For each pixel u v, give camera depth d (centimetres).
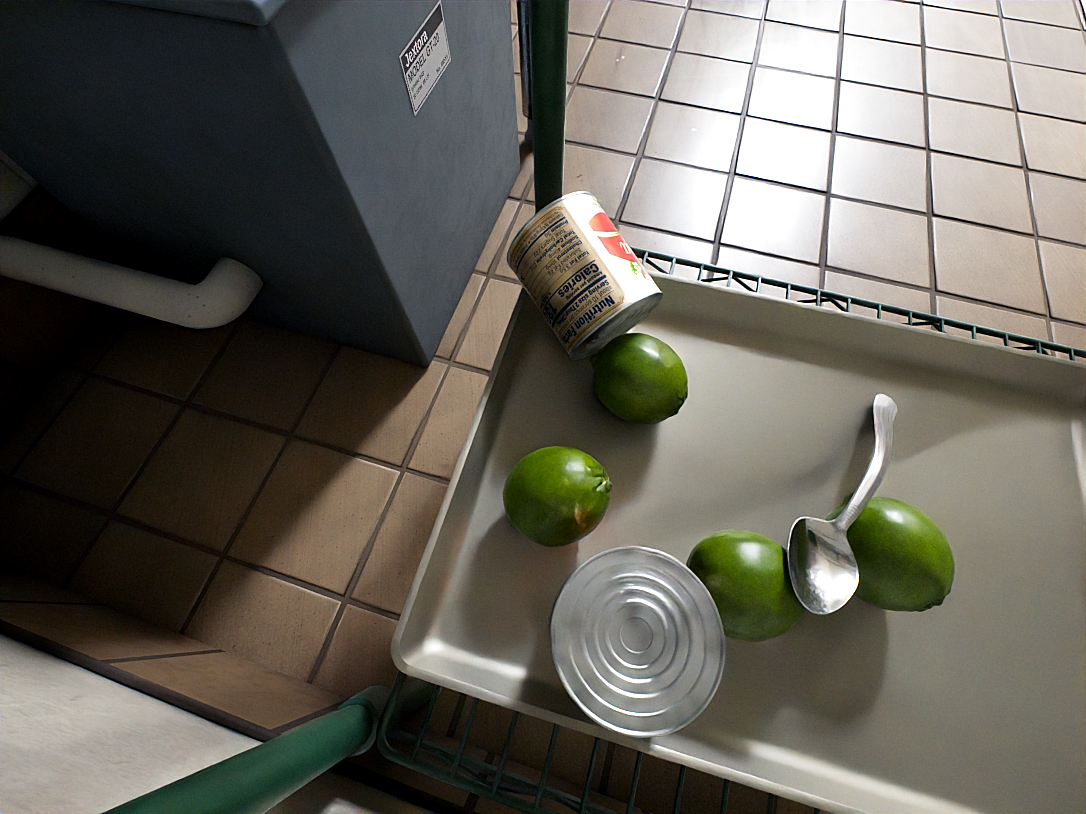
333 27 30.6
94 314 65.1
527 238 31.7
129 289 49.3
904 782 26.3
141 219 49.1
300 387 61.6
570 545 31.8
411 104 41.6
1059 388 35.6
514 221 73.0
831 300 42.4
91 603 49.2
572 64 88.7
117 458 57.8
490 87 56.6
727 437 34.8
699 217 72.7
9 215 53.8
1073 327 64.1
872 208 73.3
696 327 38.7
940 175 75.9
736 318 38.5
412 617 28.2
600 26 94.0
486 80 55.0
